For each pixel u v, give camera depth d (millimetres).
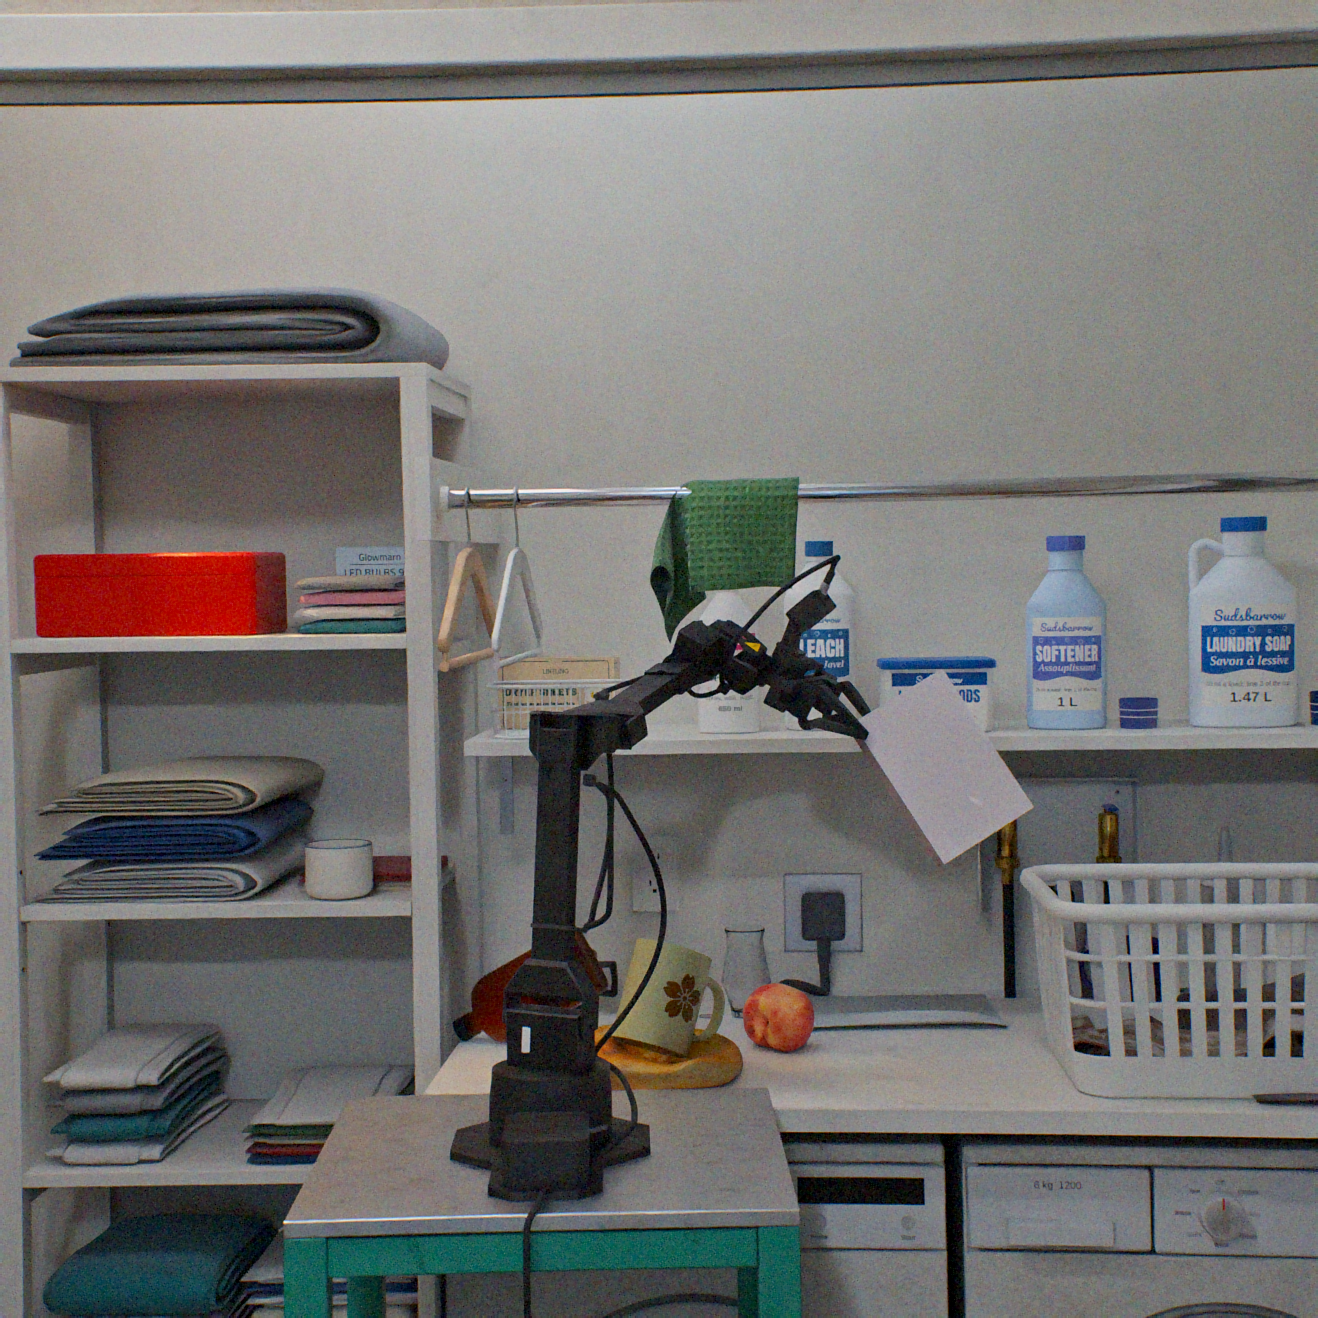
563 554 3343
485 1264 2115
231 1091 3418
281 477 3364
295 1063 3409
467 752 3085
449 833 3376
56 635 3041
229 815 3057
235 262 3351
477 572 2814
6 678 2997
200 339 2997
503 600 2636
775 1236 2116
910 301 3292
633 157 3306
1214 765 3300
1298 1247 2666
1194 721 3133
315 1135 3044
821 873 3342
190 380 2969
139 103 2451
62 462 3383
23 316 3375
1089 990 3318
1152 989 2948
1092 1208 2678
